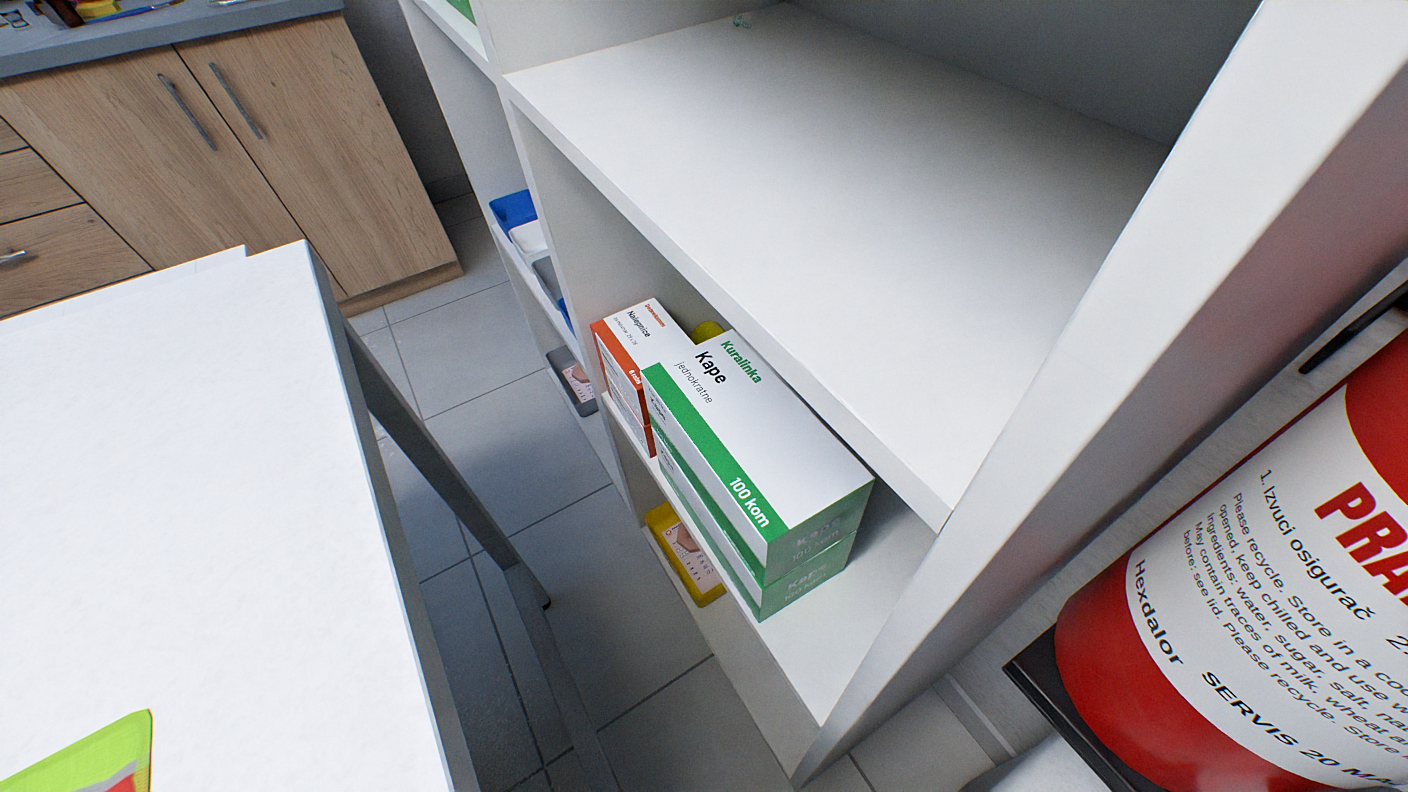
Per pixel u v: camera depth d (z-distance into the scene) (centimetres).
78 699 25.6
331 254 153.3
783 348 23.7
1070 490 17.0
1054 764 54.7
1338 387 24.5
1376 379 22.1
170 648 26.9
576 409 124.5
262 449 34.5
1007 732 84.5
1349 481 22.0
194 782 23.2
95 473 34.0
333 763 23.4
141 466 34.2
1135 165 31.6
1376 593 21.4
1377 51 6.8
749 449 47.9
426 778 22.9
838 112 38.0
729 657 92.2
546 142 51.1
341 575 28.8
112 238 126.9
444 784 22.7
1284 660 25.5
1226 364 17.0
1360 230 13.6
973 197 30.3
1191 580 29.7
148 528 31.3
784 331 24.3
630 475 94.4
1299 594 24.1
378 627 27.0
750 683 89.5
